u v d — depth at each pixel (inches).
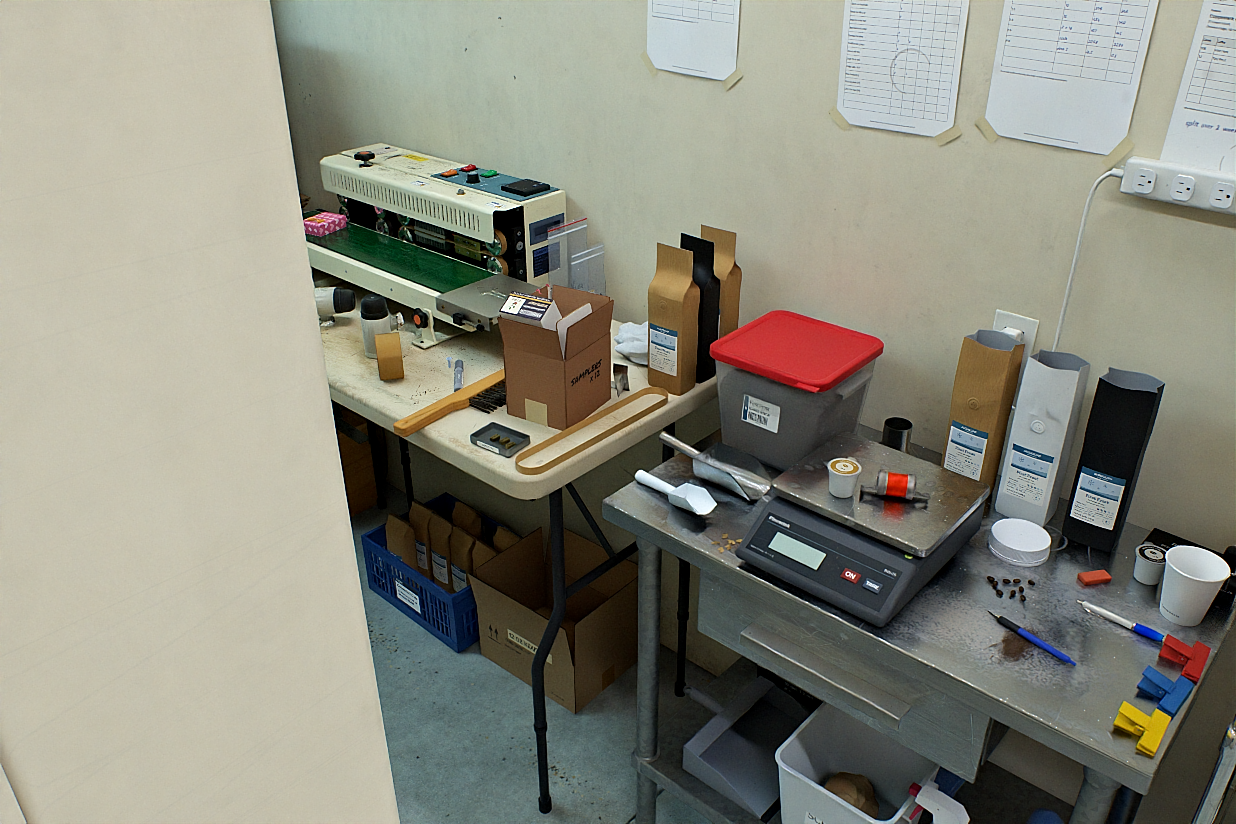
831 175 70.47
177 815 6.26
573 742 92.45
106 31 4.52
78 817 5.72
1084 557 61.30
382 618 107.83
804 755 72.14
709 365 77.71
